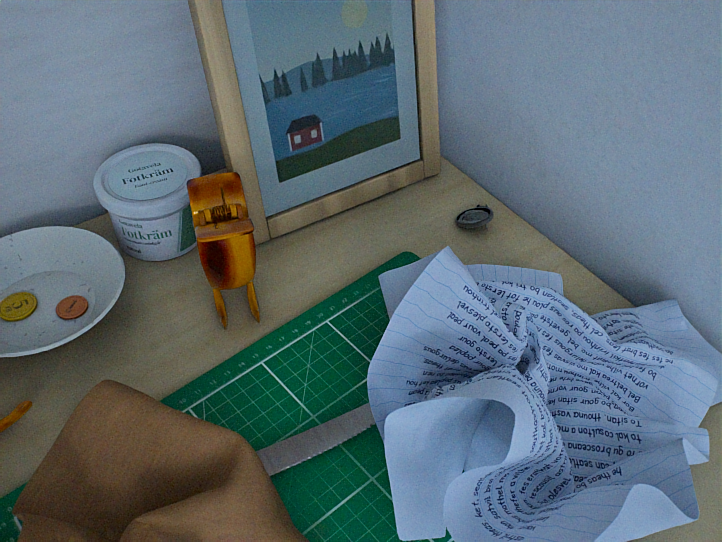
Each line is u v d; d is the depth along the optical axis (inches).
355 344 17.25
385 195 21.42
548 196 20.81
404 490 12.78
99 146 20.14
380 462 15.05
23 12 16.86
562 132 19.30
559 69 18.47
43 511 12.90
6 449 15.29
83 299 17.97
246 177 18.50
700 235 16.96
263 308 18.20
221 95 17.12
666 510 11.95
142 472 13.35
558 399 15.62
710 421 16.04
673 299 17.79
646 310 17.60
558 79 18.64
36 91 18.16
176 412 13.52
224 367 16.71
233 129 17.69
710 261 17.03
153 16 18.79
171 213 18.36
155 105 20.41
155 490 13.43
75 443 13.41
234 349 17.27
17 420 15.55
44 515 12.84
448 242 20.02
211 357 17.09
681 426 14.47
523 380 12.65
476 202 21.25
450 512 12.30
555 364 16.39
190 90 20.78
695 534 14.20
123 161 19.10
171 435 13.28
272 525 12.52
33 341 17.10
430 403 13.06
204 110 21.48
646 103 16.70
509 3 18.97
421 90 20.21
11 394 16.27
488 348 14.40
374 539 13.88
